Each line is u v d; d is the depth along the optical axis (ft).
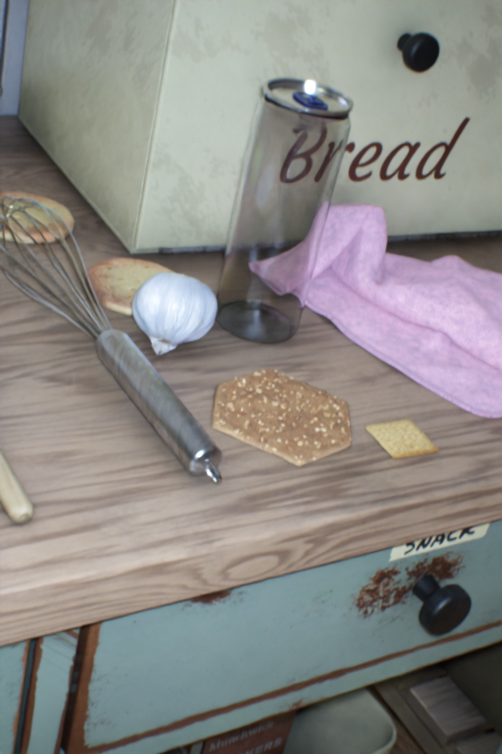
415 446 2.230
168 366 2.304
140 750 2.238
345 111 2.216
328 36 2.535
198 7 2.347
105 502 1.912
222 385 2.265
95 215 2.813
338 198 2.811
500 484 2.212
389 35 2.611
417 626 2.500
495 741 4.182
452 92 2.794
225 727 2.347
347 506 2.038
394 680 4.389
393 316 2.668
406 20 2.610
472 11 2.685
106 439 2.059
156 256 2.696
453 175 2.951
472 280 2.701
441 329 2.563
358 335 2.553
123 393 2.192
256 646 2.229
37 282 2.480
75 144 2.846
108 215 2.720
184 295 2.276
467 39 2.725
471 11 2.684
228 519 1.940
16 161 2.985
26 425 2.045
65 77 2.856
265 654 2.260
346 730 3.816
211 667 2.191
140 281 2.529
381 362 2.493
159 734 2.240
